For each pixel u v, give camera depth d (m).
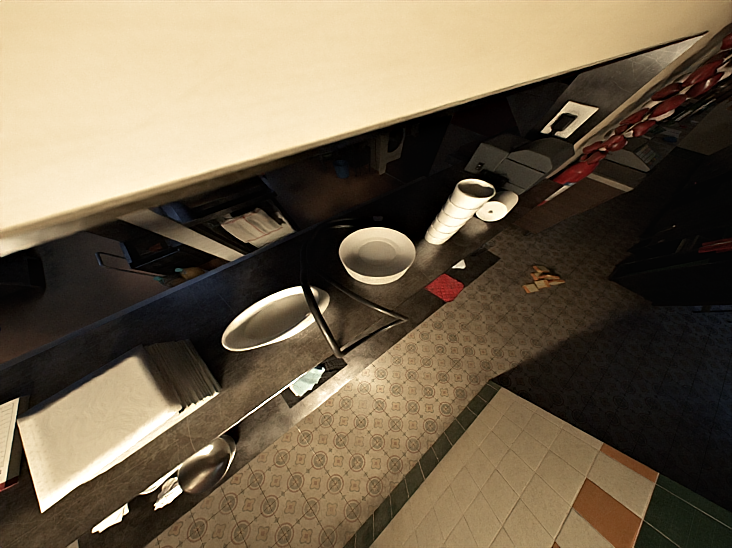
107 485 0.222
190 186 0.056
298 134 0.065
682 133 1.850
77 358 0.292
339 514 1.047
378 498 1.083
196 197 1.049
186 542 0.981
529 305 1.754
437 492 0.934
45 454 0.192
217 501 1.059
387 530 0.923
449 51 0.072
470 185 0.296
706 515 0.480
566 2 0.086
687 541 0.467
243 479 1.108
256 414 0.631
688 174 3.077
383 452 1.187
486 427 1.083
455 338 1.575
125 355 0.242
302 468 1.139
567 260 2.051
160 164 0.050
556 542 0.586
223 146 0.055
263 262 0.396
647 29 0.164
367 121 0.077
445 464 1.038
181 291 0.356
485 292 1.814
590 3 0.095
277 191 2.545
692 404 1.371
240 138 0.056
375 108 0.074
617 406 1.352
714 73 0.393
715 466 1.196
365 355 0.738
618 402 1.365
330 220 0.443
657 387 1.423
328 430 1.236
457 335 1.588
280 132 0.061
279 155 0.065
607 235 2.274
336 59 0.054
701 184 2.491
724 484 1.153
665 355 1.549
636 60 0.362
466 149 0.814
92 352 0.297
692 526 0.479
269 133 0.059
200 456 0.561
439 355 1.500
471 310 1.711
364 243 0.344
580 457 0.724
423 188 0.550
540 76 0.125
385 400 1.332
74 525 0.206
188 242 1.229
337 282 0.363
